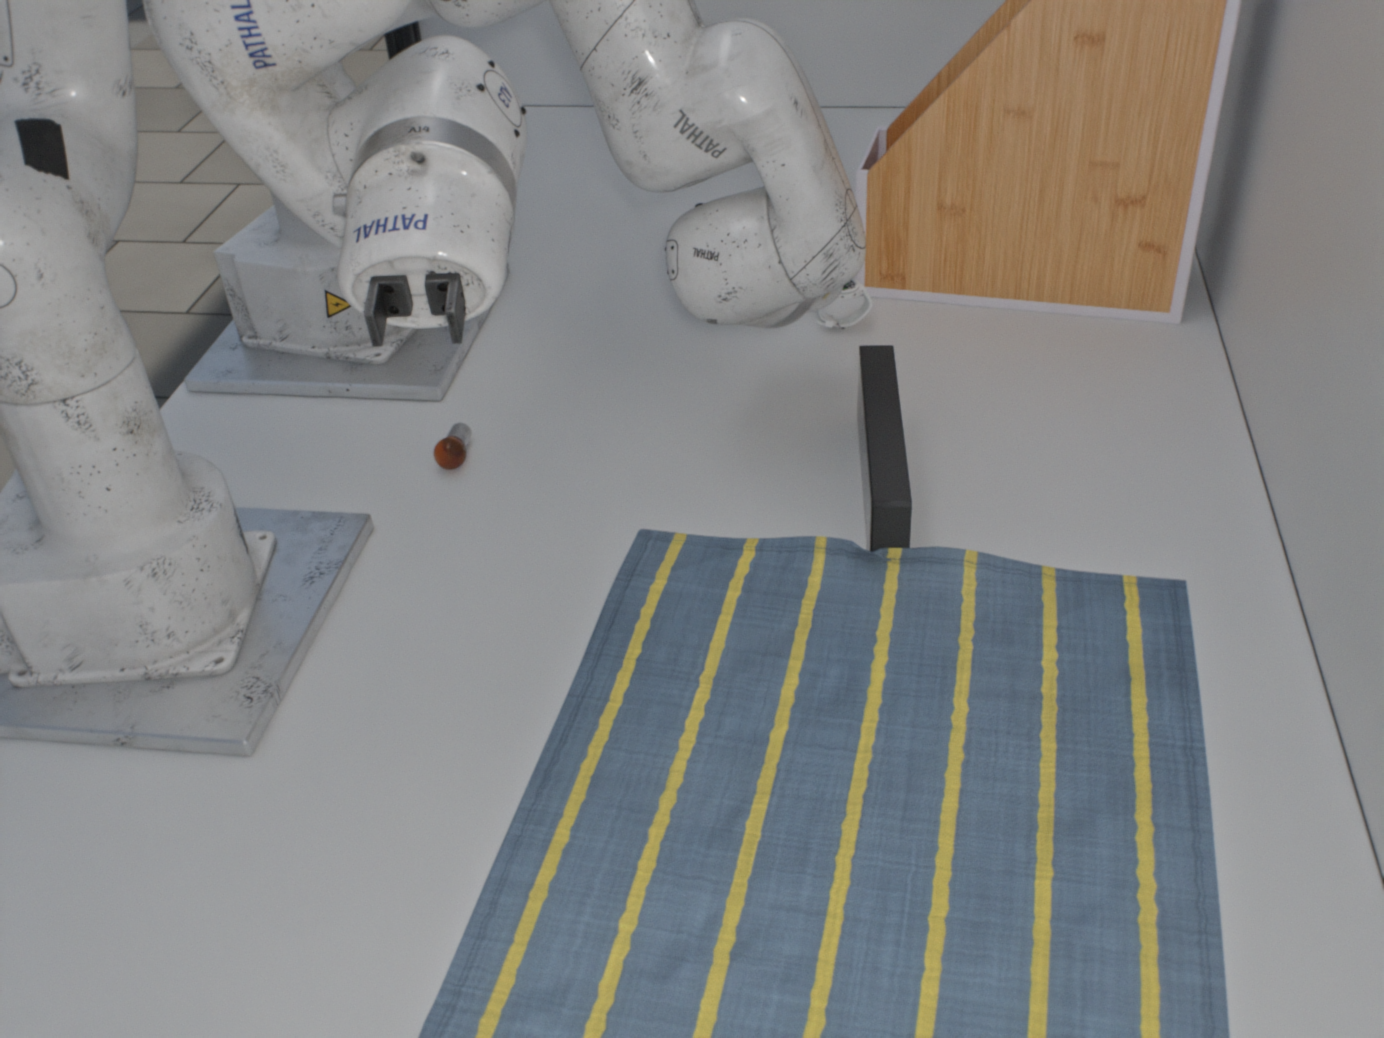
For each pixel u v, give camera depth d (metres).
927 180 1.046
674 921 0.652
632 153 0.819
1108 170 1.003
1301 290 0.836
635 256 1.201
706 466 0.946
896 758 0.725
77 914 0.676
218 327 2.659
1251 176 0.976
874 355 0.932
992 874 0.664
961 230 1.064
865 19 1.387
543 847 0.691
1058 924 0.640
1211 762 0.714
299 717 0.775
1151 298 1.054
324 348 1.064
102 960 0.654
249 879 0.687
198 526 0.776
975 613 0.811
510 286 1.169
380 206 0.605
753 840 0.687
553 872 0.678
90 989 0.642
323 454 0.983
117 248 2.960
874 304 1.112
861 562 0.831
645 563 0.864
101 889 0.687
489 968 0.637
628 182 1.325
